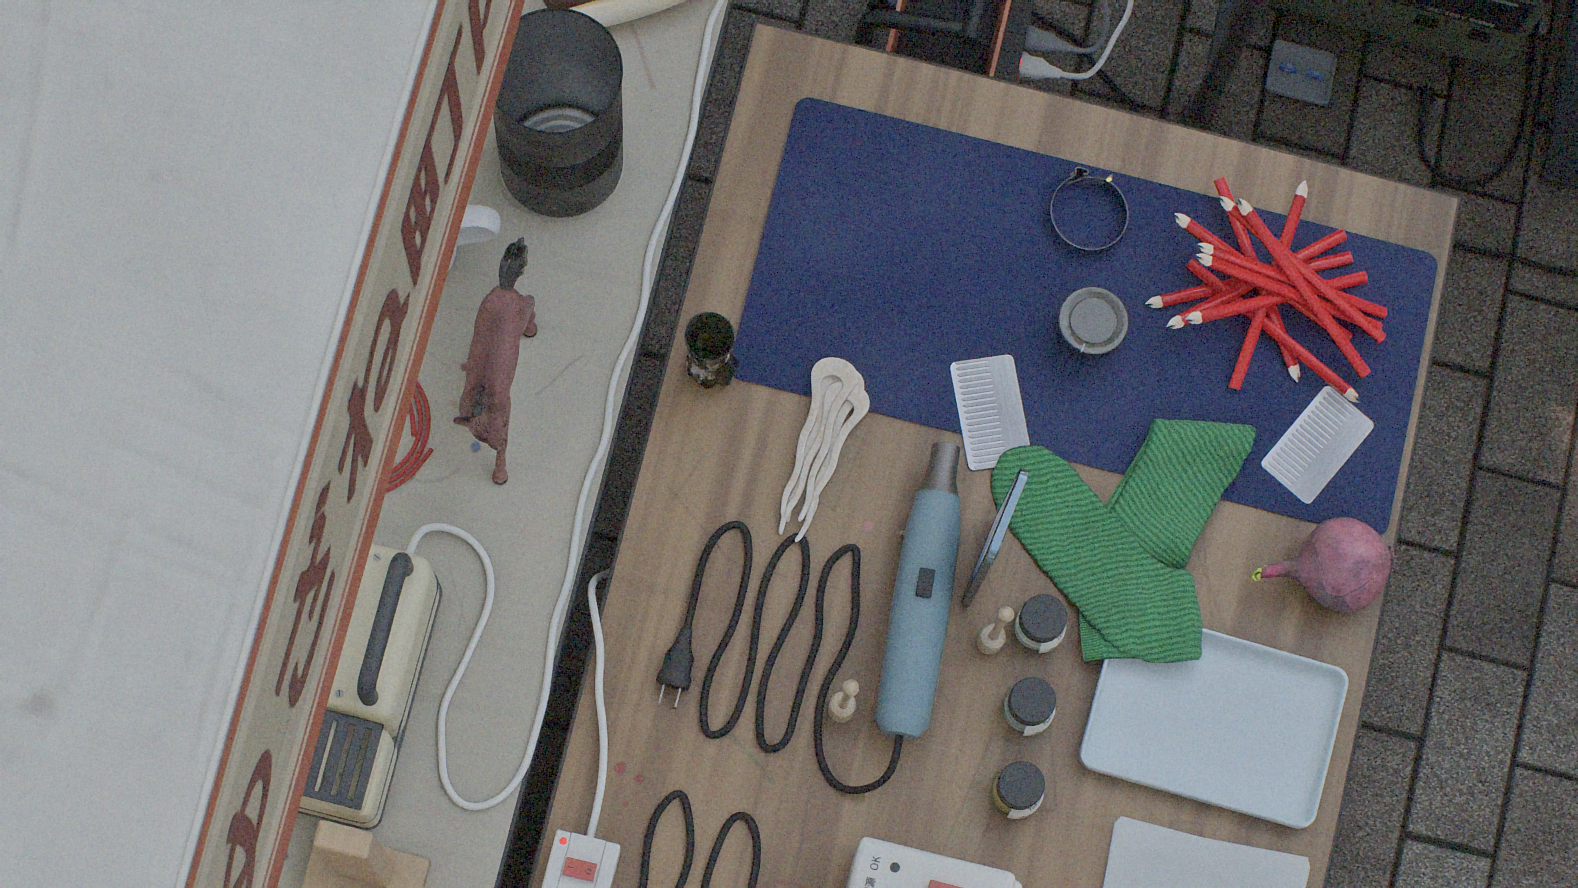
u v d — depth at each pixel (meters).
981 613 2.321
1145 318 2.365
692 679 2.313
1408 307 2.366
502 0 1.191
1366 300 2.367
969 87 2.408
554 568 2.331
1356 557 2.254
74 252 0.994
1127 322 2.318
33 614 0.977
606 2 2.379
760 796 2.294
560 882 2.252
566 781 2.298
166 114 1.008
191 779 0.987
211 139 1.012
